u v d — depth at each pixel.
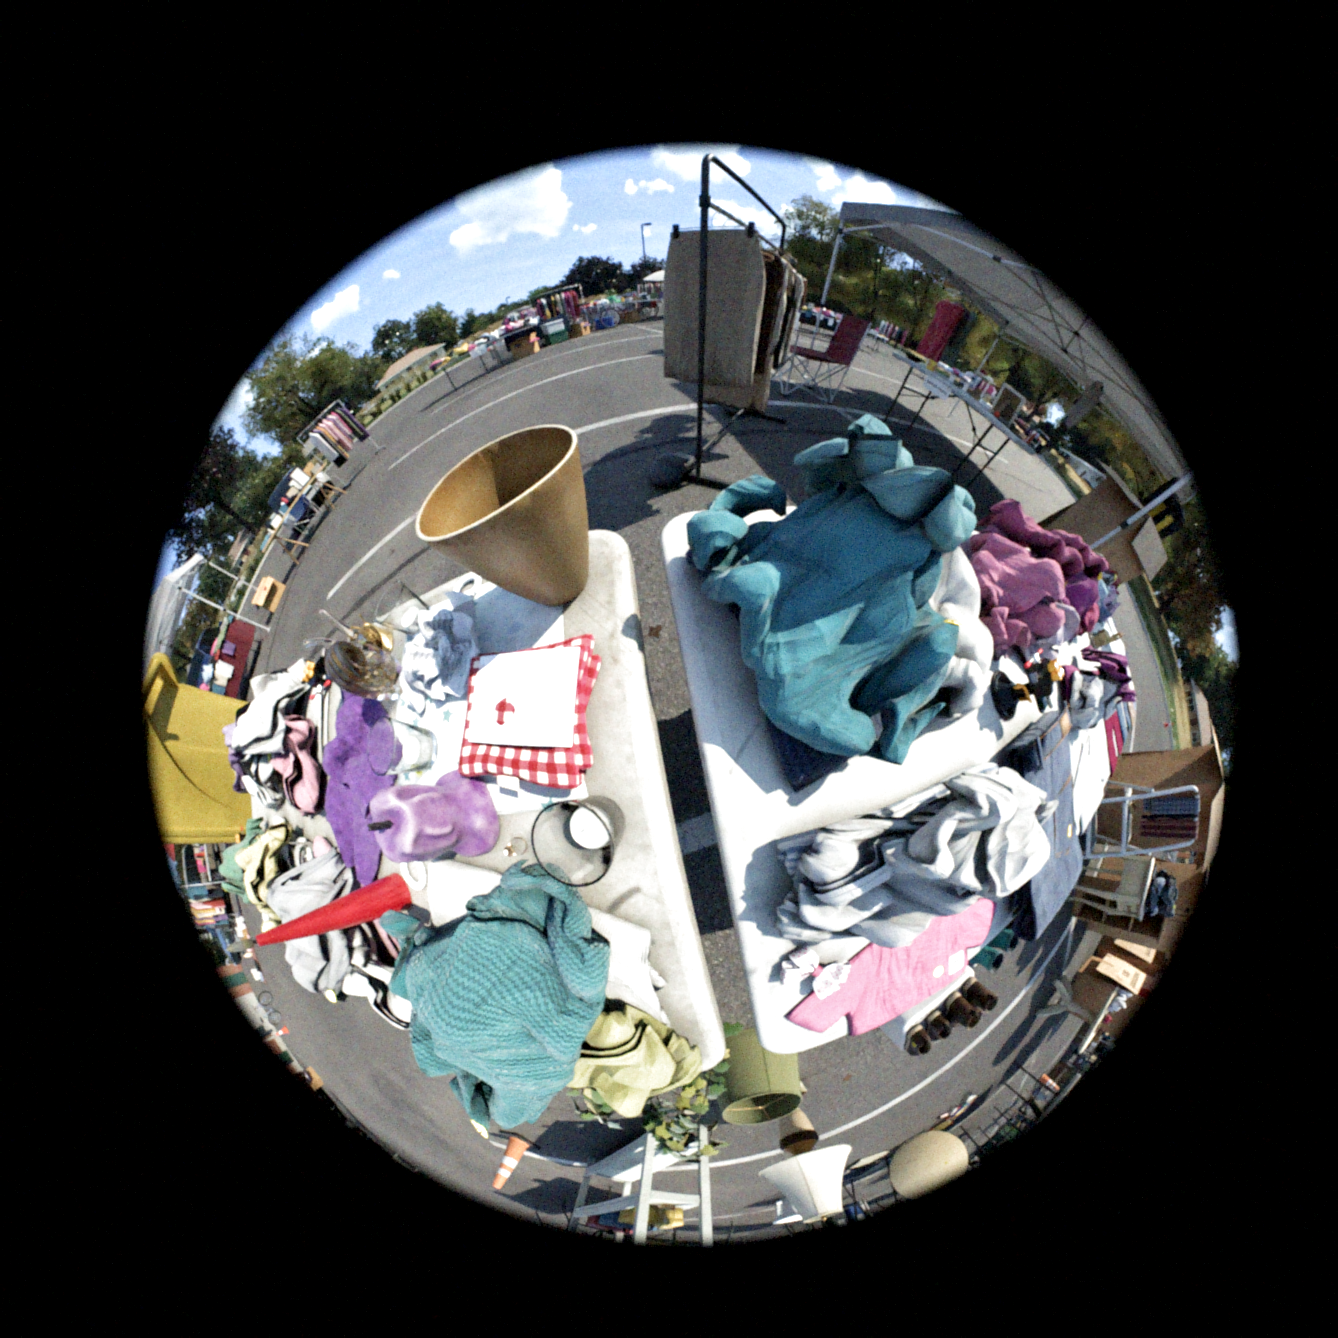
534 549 0.161
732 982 0.633
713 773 0.236
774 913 0.202
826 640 0.179
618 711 0.248
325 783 0.212
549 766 0.198
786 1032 0.158
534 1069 0.063
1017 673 0.260
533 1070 0.062
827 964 0.183
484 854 0.211
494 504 0.192
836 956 0.185
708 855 0.757
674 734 0.847
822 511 0.191
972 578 0.190
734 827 0.223
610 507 1.095
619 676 0.256
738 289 0.282
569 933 0.135
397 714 0.244
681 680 0.889
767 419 1.374
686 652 0.263
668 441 1.257
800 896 0.168
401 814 0.122
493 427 1.531
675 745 0.839
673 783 0.811
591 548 0.296
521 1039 0.076
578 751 0.214
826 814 0.224
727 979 0.637
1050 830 0.152
